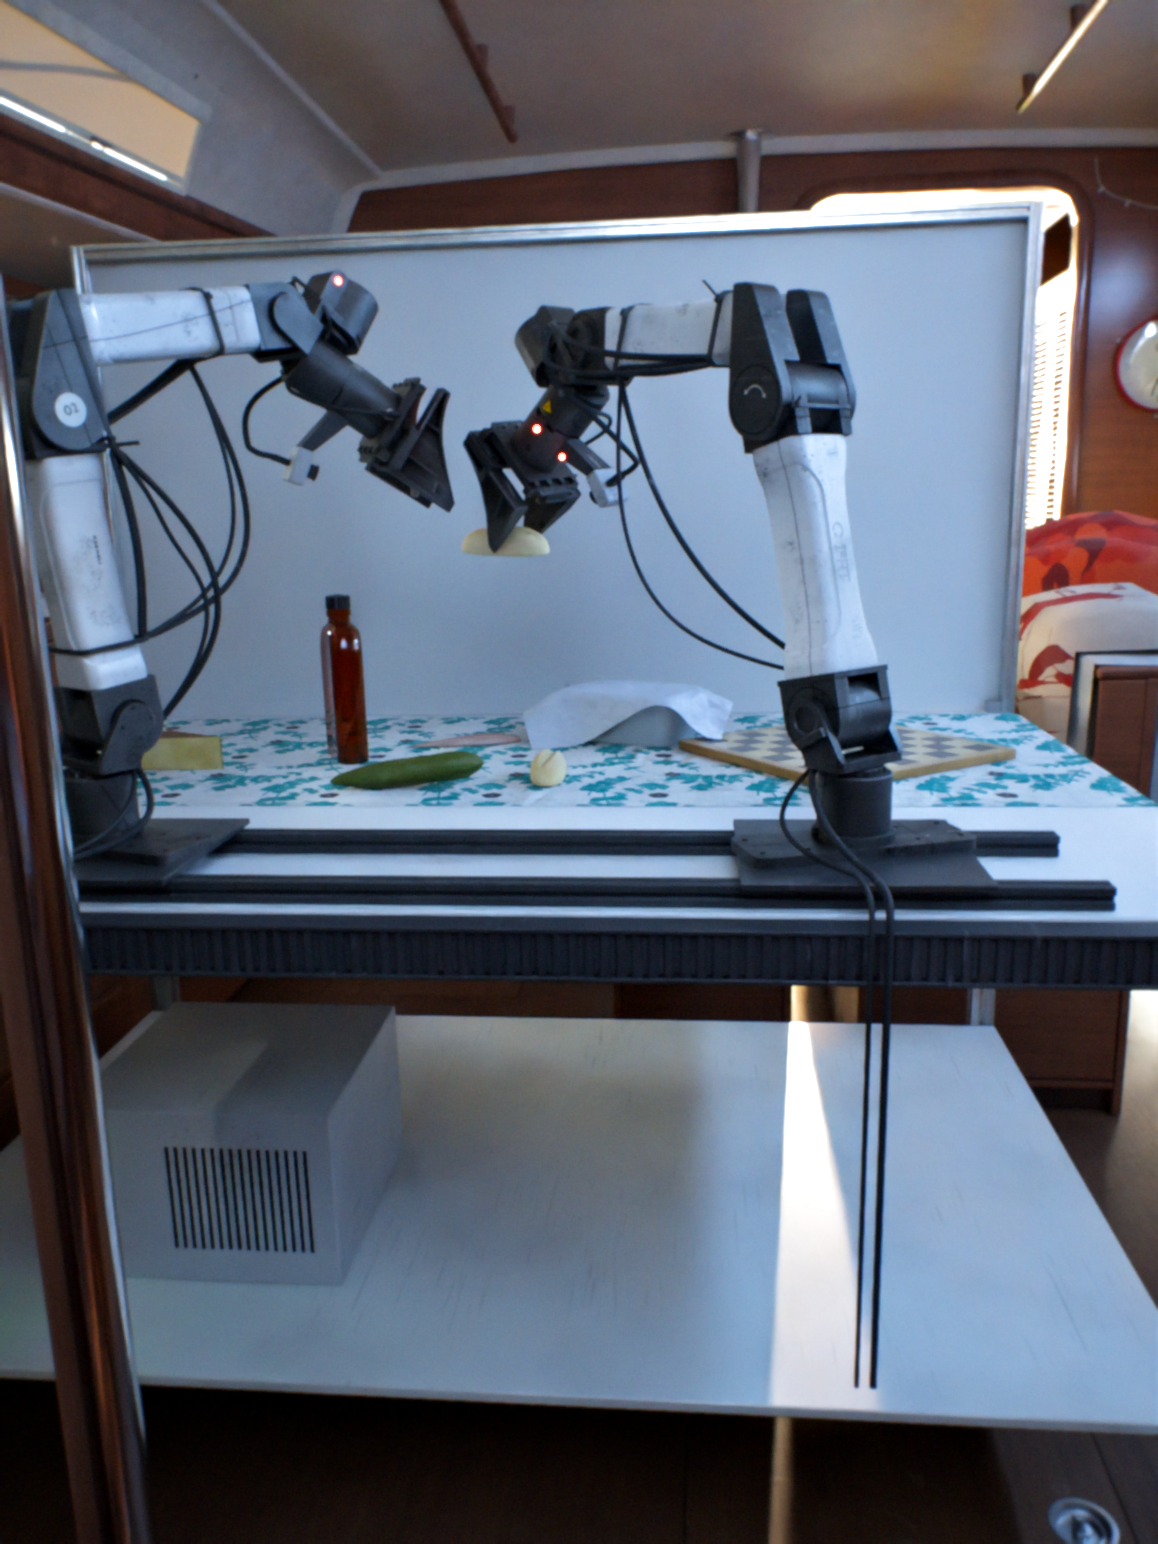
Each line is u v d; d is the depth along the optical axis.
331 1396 1.424
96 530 1.006
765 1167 1.473
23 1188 1.465
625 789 1.348
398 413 1.163
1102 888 0.913
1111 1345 1.150
